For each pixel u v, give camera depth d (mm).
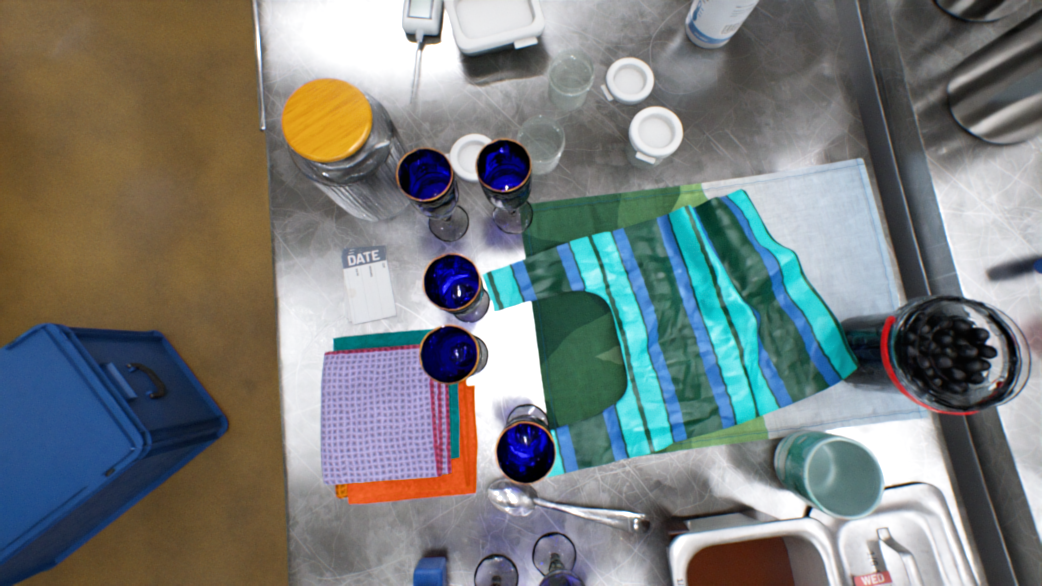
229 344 1405
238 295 1427
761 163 610
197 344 1404
